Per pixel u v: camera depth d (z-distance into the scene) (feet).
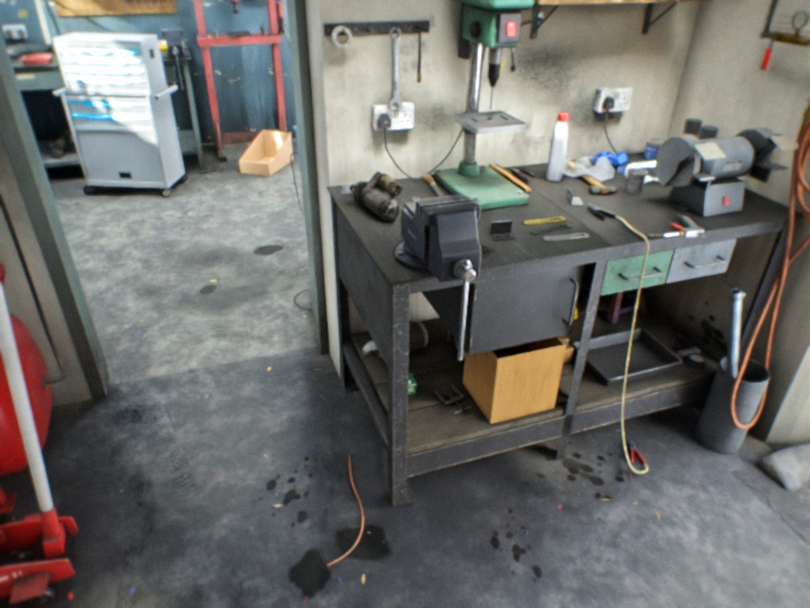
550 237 6.103
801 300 7.098
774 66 6.926
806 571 6.339
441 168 7.693
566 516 6.891
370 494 7.117
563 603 5.994
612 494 7.173
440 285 5.571
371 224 6.338
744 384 7.166
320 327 9.167
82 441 7.778
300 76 7.216
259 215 14.010
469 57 6.688
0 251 7.086
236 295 10.936
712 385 7.625
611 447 7.832
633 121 8.332
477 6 6.094
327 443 7.814
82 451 7.630
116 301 10.697
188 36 16.770
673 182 6.613
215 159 17.362
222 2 16.630
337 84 6.718
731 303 6.624
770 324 7.090
